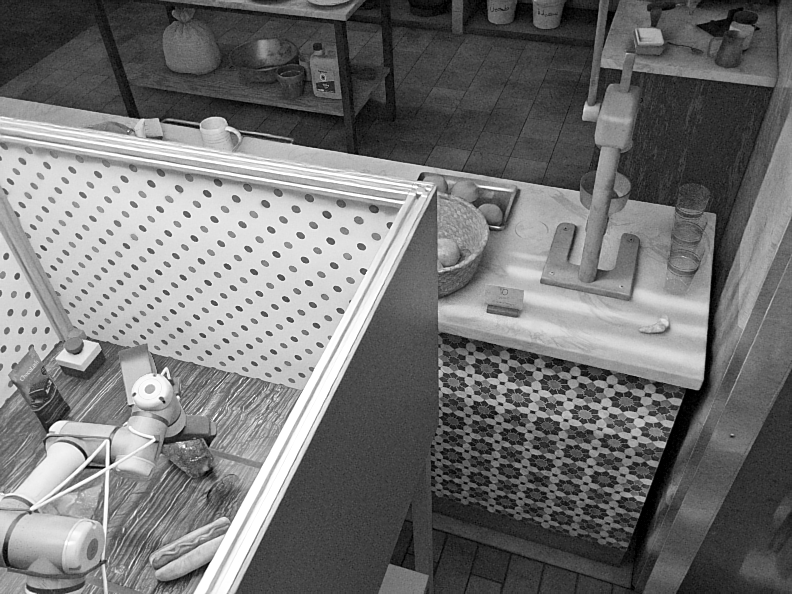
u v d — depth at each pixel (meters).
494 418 1.823
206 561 1.278
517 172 3.589
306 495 0.785
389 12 3.584
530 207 1.880
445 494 2.157
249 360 1.566
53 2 5.448
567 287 1.649
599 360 1.515
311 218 1.215
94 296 1.592
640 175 2.774
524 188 1.941
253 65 3.804
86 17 5.218
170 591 1.266
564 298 1.633
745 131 2.521
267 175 1.140
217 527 1.297
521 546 2.184
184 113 4.158
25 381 1.415
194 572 1.289
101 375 1.633
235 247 1.328
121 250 1.446
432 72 4.384
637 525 2.218
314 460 0.788
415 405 1.239
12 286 1.546
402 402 1.140
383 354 0.976
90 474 1.446
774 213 1.226
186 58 3.722
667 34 2.608
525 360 1.638
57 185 1.372
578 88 4.165
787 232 1.156
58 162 1.326
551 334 1.556
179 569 1.255
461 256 1.742
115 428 1.176
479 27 4.692
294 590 0.809
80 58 4.736
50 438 1.168
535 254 1.746
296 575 0.805
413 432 1.267
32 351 1.435
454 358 1.719
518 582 2.106
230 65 3.858
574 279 1.645
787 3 2.497
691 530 1.623
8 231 1.476
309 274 1.312
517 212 1.867
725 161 2.620
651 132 2.642
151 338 1.634
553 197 1.906
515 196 1.917
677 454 1.743
